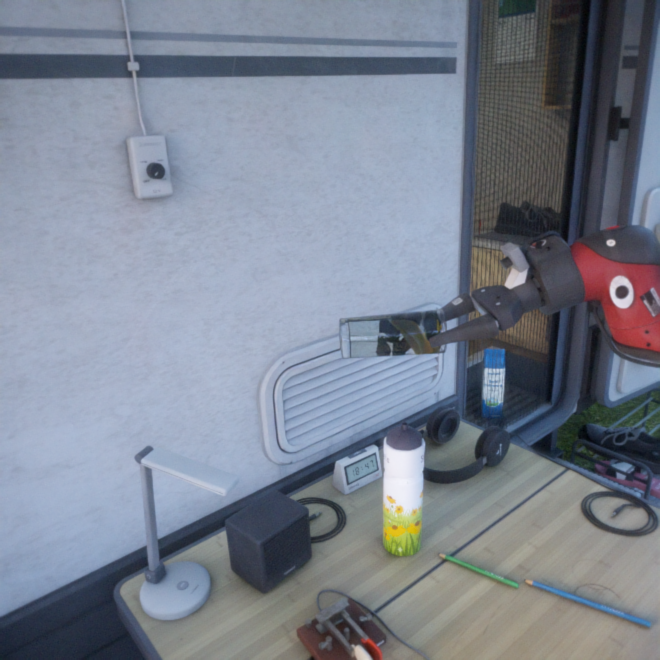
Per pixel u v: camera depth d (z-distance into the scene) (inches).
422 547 37.04
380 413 49.85
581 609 31.90
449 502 41.16
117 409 34.78
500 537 37.57
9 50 26.89
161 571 34.32
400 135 43.92
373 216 44.21
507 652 29.60
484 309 33.20
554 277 31.72
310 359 43.39
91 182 30.65
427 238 48.76
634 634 30.23
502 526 38.54
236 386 39.96
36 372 31.25
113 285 32.77
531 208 81.42
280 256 39.62
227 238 36.67
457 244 51.51
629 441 74.55
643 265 31.36
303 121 38.11
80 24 28.49
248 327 39.38
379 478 44.24
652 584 33.31
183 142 33.30
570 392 74.06
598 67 60.89
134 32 30.14
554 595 32.91
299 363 42.78
